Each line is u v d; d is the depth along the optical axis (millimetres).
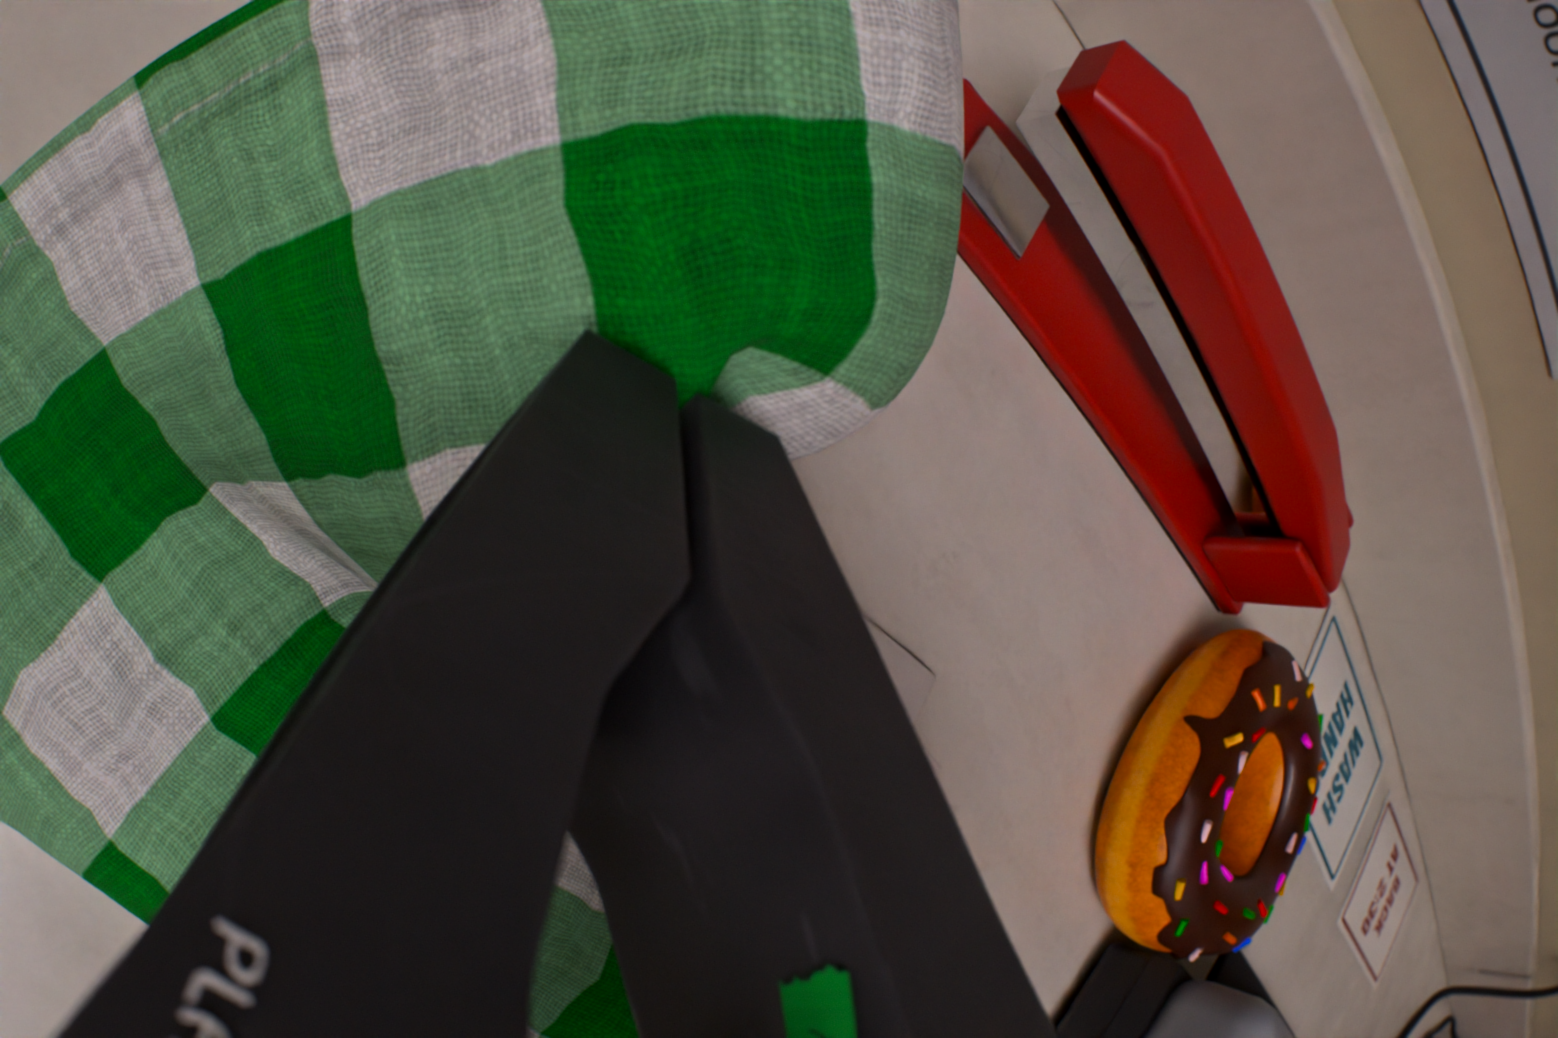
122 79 137
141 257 107
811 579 75
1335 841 363
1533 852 369
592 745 74
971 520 236
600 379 71
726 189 81
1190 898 234
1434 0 186
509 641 51
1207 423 240
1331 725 351
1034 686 248
